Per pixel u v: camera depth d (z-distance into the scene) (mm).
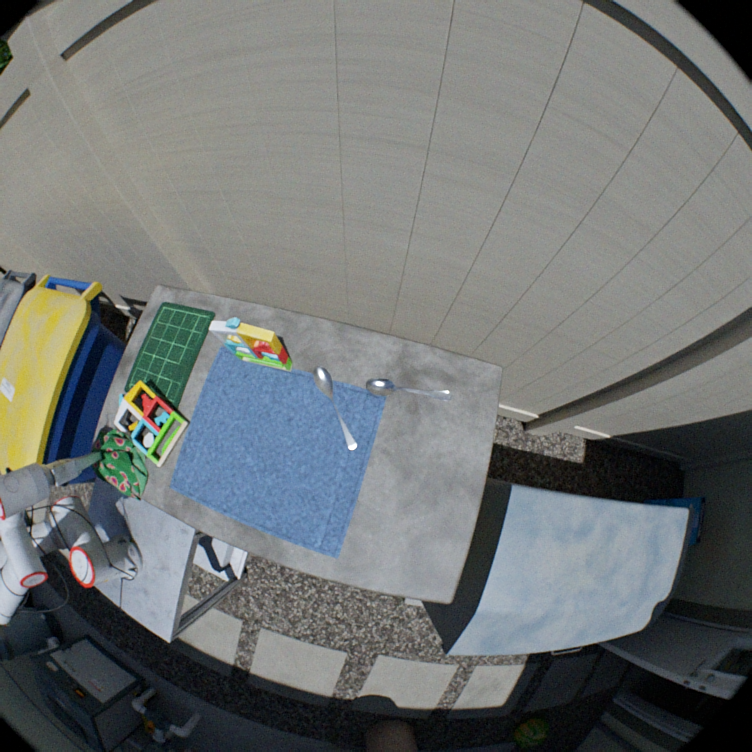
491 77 237
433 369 729
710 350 424
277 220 649
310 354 740
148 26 153
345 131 393
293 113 369
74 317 643
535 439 1555
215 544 1161
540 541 735
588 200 351
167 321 769
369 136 394
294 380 716
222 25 195
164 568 659
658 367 649
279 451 665
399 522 622
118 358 900
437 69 252
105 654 972
